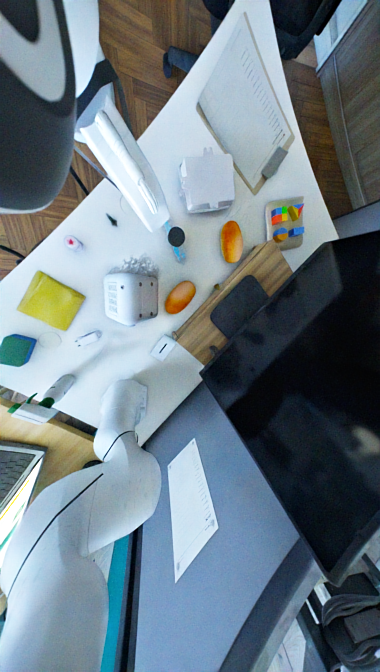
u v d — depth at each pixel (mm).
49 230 1058
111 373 629
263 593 307
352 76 1187
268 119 564
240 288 554
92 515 298
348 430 200
